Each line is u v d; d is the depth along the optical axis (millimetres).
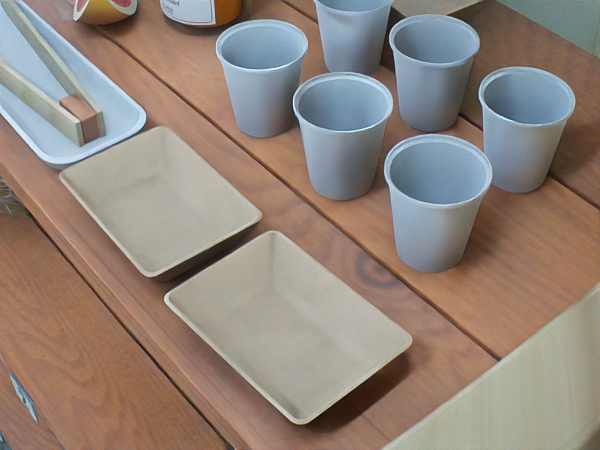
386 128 615
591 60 665
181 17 696
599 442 134
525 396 135
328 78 564
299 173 586
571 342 142
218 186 550
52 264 1092
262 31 613
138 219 556
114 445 902
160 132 588
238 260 505
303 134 548
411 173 525
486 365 468
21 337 1010
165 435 910
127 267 532
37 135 619
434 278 515
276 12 727
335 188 559
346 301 482
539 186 567
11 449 1496
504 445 129
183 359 481
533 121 575
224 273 500
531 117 574
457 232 496
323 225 551
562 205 553
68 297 1052
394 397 457
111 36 714
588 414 132
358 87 564
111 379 964
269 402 459
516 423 132
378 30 634
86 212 567
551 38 688
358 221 552
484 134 558
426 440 131
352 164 543
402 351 450
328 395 456
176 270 510
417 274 518
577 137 600
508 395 136
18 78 635
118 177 577
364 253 532
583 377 137
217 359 480
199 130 622
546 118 567
